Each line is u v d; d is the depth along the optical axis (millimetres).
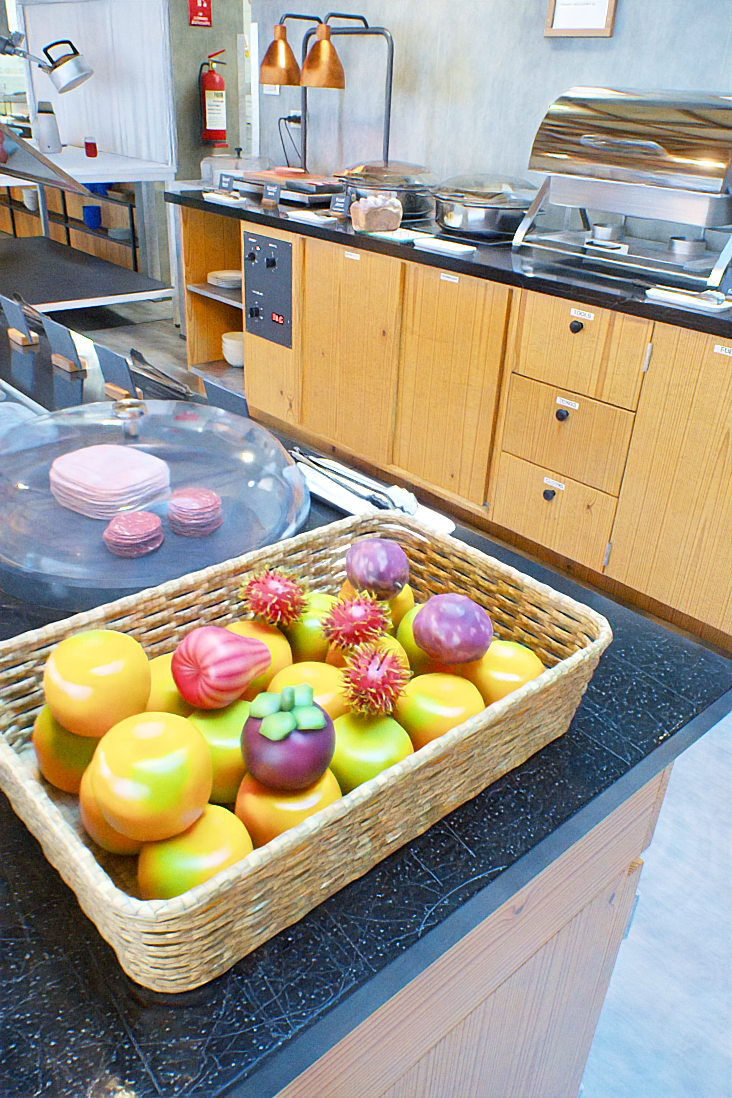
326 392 3098
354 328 2883
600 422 2255
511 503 2574
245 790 513
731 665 742
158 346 4528
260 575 665
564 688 601
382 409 2896
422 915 505
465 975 644
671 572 2226
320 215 2863
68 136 5366
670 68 2605
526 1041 815
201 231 3621
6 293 4443
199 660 555
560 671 575
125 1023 440
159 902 400
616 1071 1282
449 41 3171
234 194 3264
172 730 476
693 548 2157
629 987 1404
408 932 494
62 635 599
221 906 425
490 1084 791
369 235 2705
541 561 2656
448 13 3139
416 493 3016
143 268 5353
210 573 668
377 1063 596
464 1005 667
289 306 3102
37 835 521
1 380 1312
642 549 2272
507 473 2551
